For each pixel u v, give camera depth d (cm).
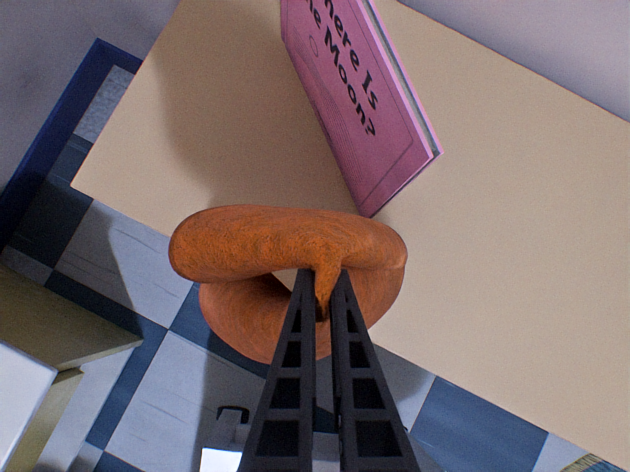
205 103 47.0
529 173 48.1
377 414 11.0
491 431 117.9
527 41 48.6
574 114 49.1
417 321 45.8
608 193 48.4
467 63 49.0
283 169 46.7
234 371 116.1
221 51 47.7
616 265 47.6
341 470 11.0
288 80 47.8
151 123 46.5
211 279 20.9
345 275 14.8
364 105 31.9
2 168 103.7
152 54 47.3
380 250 18.7
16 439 63.2
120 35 104.3
